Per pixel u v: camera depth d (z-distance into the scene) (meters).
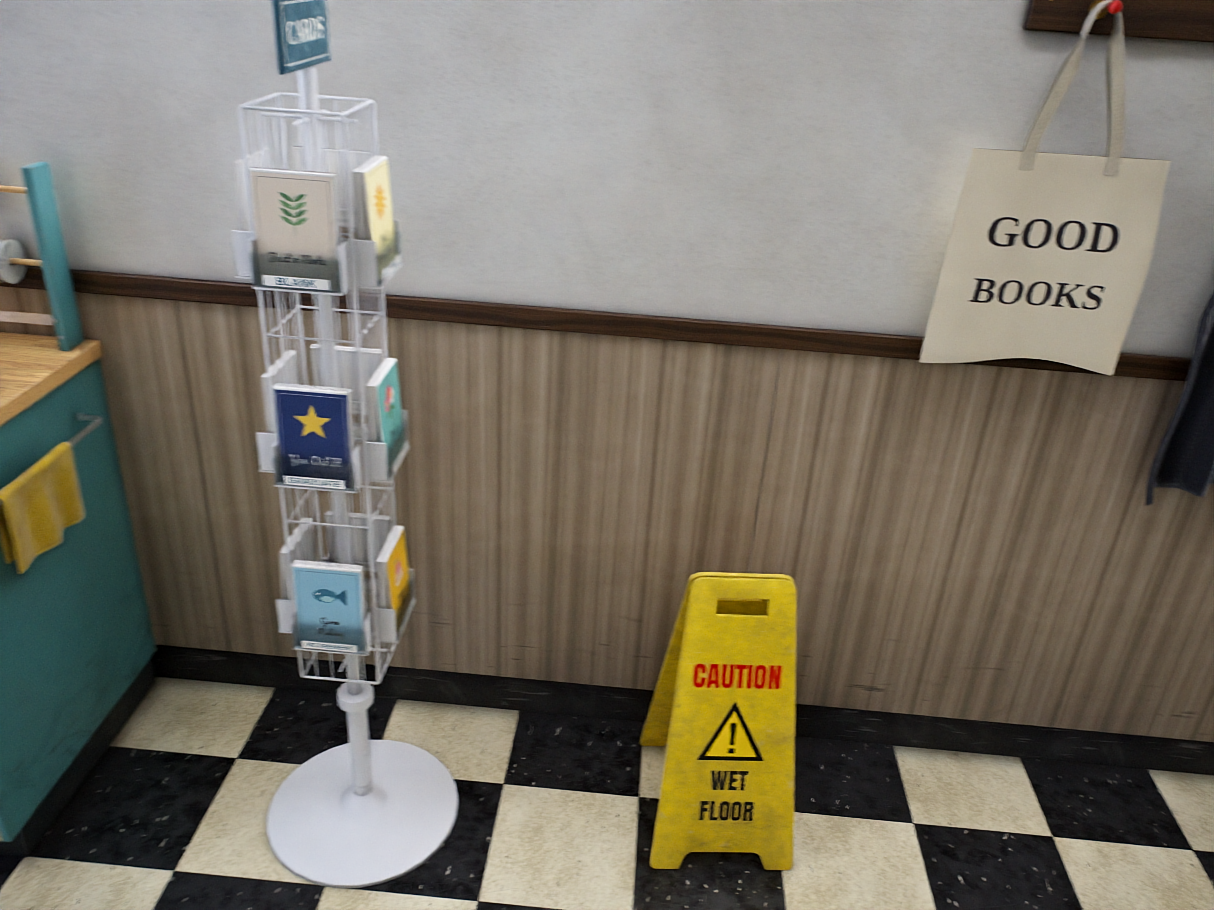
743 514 2.107
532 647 2.312
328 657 2.368
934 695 2.295
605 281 1.895
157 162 1.849
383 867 1.962
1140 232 1.716
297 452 1.594
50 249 1.864
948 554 2.118
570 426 2.039
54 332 2.022
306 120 1.428
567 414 2.027
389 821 2.049
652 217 1.832
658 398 1.996
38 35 1.758
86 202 1.894
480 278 1.910
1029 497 2.042
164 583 2.299
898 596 2.176
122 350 2.030
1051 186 1.692
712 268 1.869
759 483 2.070
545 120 1.766
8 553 1.714
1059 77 1.614
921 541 2.108
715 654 1.916
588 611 2.253
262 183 1.401
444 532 2.181
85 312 1.996
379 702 2.399
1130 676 2.232
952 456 2.011
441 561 2.217
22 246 1.944
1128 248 1.729
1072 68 1.607
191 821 2.050
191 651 2.388
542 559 2.196
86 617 2.065
